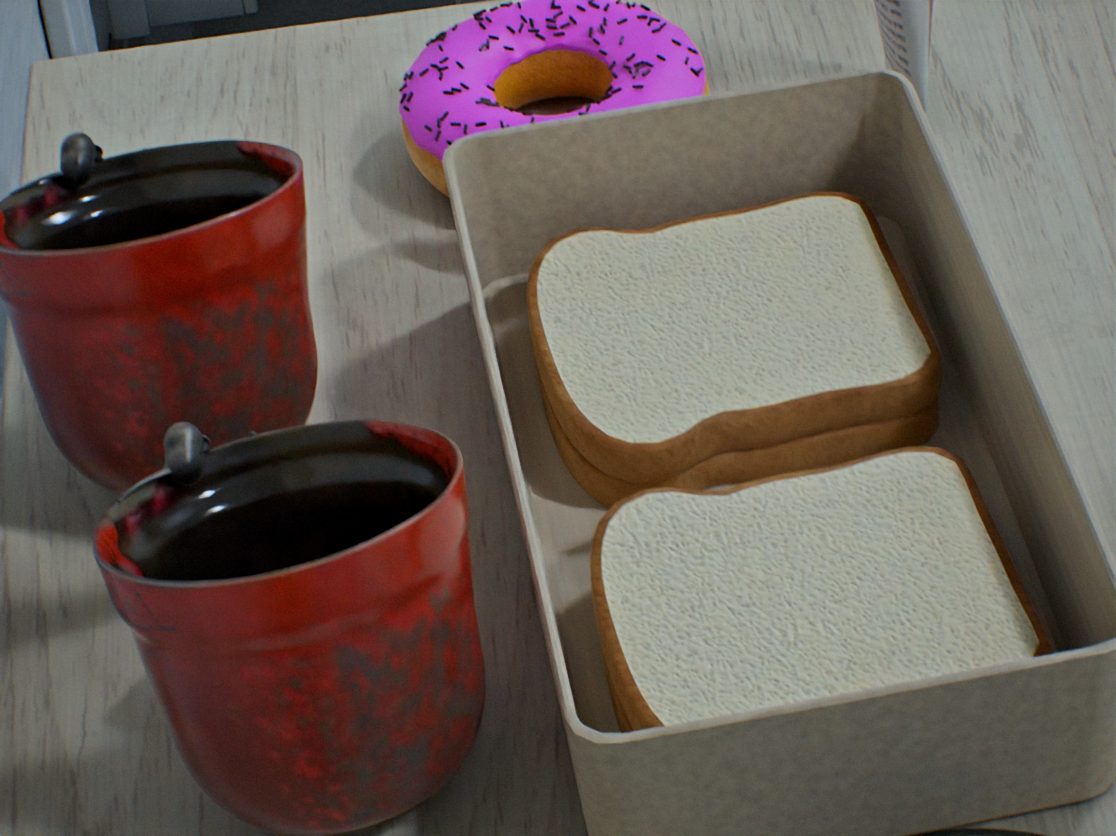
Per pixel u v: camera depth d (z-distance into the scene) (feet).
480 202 3.354
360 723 2.686
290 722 2.677
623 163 3.355
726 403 3.103
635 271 3.274
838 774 2.711
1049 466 2.898
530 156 3.333
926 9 3.485
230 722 2.692
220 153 3.253
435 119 3.501
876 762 2.708
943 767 2.727
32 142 3.732
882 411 3.115
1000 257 3.395
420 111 3.521
